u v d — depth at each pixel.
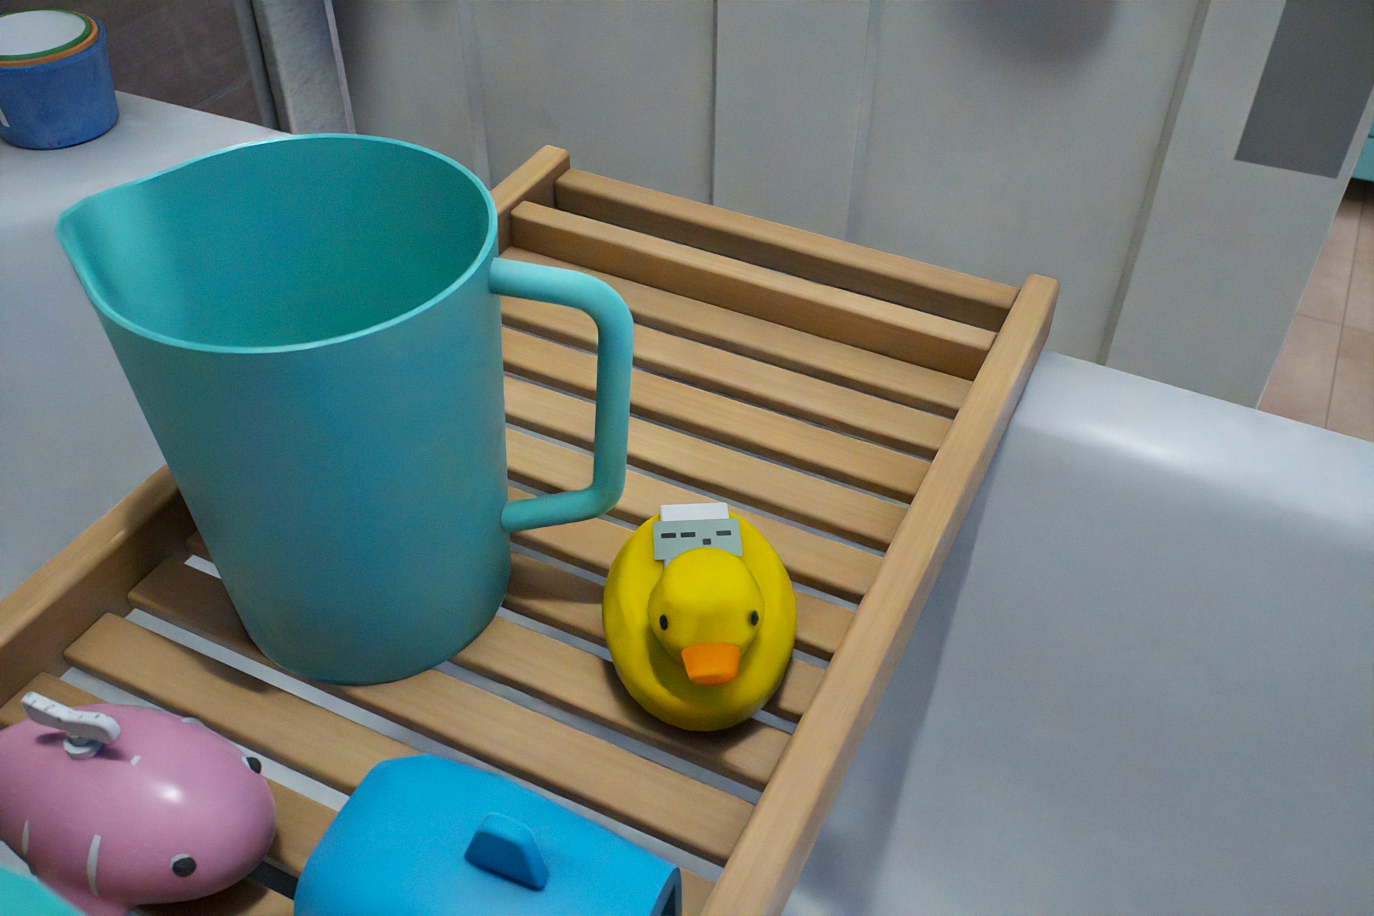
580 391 0.556
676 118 0.963
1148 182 0.864
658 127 0.974
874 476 0.513
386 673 0.426
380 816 0.336
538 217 0.620
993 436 0.517
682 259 0.596
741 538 0.435
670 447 0.524
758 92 0.914
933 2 0.838
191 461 0.360
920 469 0.517
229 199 0.405
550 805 0.346
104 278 0.383
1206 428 0.560
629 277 0.615
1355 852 0.622
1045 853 0.719
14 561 0.762
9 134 0.711
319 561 0.381
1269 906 0.667
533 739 0.415
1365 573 0.533
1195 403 0.572
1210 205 0.849
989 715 0.679
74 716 0.342
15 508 0.751
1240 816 0.642
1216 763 0.629
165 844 0.342
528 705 0.843
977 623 0.645
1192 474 0.545
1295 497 0.532
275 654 0.427
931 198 0.931
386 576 0.393
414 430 0.360
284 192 0.413
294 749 0.410
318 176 0.413
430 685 0.430
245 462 0.351
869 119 0.908
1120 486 0.562
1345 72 0.767
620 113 0.978
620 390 0.387
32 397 0.722
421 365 0.347
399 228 0.423
